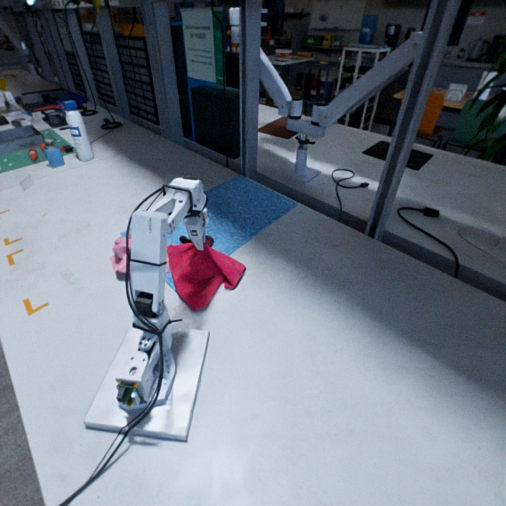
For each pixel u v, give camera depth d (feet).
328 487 1.253
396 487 1.254
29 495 3.375
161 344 1.389
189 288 2.124
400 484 1.263
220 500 1.217
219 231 2.735
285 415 1.480
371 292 2.153
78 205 3.126
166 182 3.579
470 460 1.333
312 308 2.030
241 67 3.076
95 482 1.261
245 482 1.265
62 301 2.065
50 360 1.709
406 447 1.372
